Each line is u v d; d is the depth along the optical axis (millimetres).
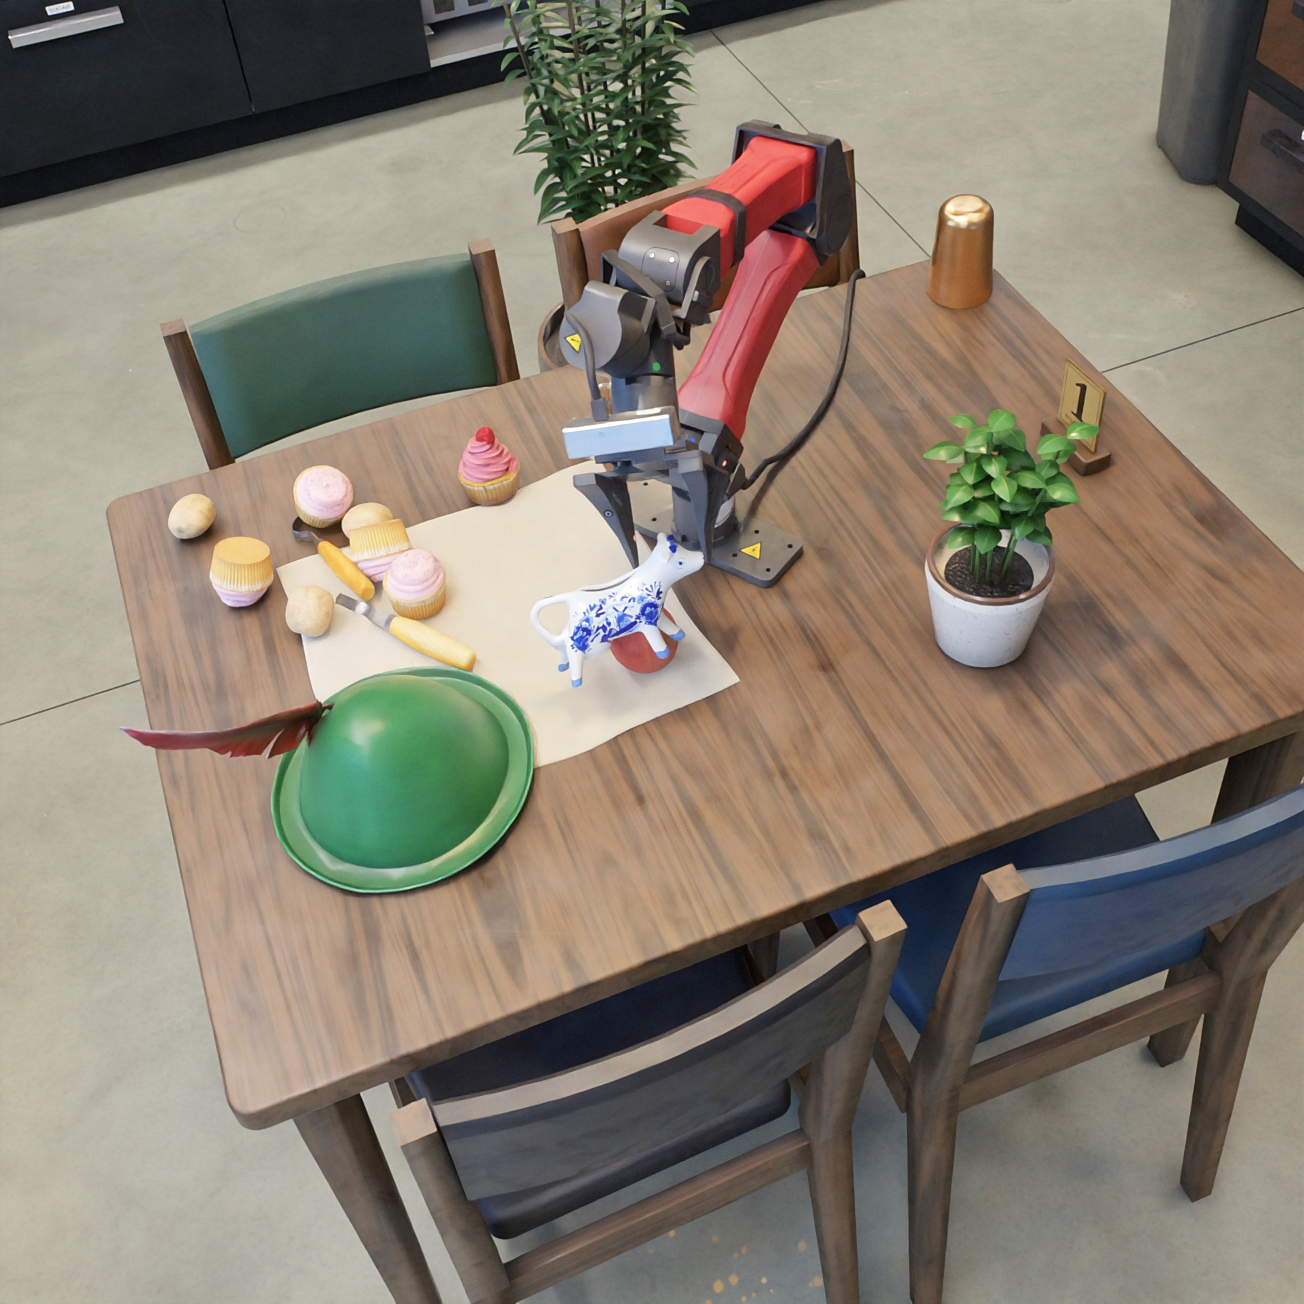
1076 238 3206
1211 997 1562
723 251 1306
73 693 2513
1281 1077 1906
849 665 1423
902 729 1366
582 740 1384
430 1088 1477
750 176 1355
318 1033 1199
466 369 1832
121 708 2482
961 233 1731
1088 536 1518
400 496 1636
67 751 2427
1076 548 1507
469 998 1211
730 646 1451
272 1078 1175
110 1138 1965
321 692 1448
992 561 1391
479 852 1302
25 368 3160
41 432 3006
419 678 1336
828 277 1934
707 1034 1061
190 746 1144
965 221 1723
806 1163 1495
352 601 1513
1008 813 1295
